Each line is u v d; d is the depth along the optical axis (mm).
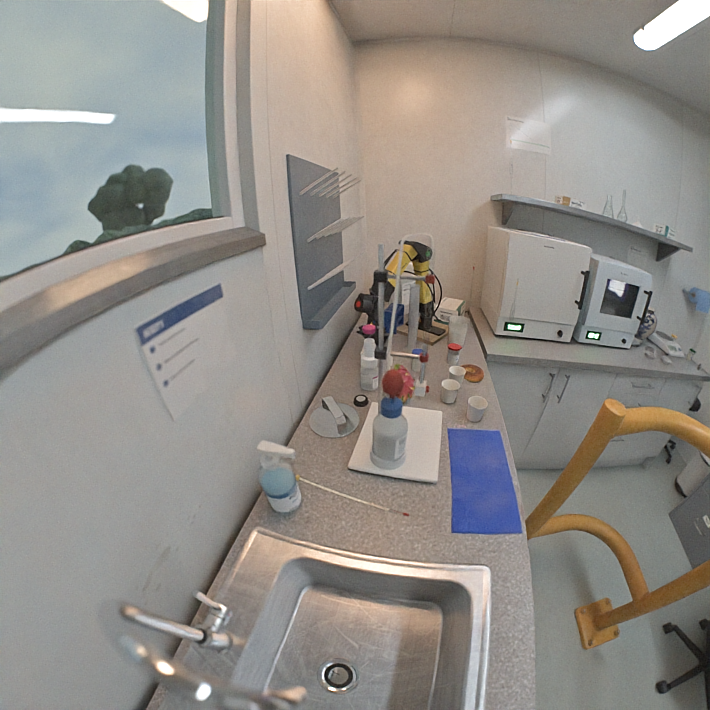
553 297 1056
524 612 288
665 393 920
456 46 842
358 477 628
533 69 782
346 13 674
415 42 885
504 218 1299
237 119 451
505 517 479
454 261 1566
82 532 194
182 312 393
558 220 1236
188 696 65
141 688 159
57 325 184
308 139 735
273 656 337
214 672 218
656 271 1092
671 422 448
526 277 1056
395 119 1206
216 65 340
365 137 1304
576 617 619
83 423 227
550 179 1129
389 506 551
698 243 828
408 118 1185
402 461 619
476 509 512
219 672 220
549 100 863
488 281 1383
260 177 541
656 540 740
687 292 994
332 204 1014
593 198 1077
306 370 961
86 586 170
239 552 445
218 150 455
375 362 886
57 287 199
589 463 576
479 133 1126
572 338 1210
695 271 926
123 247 294
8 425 129
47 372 180
